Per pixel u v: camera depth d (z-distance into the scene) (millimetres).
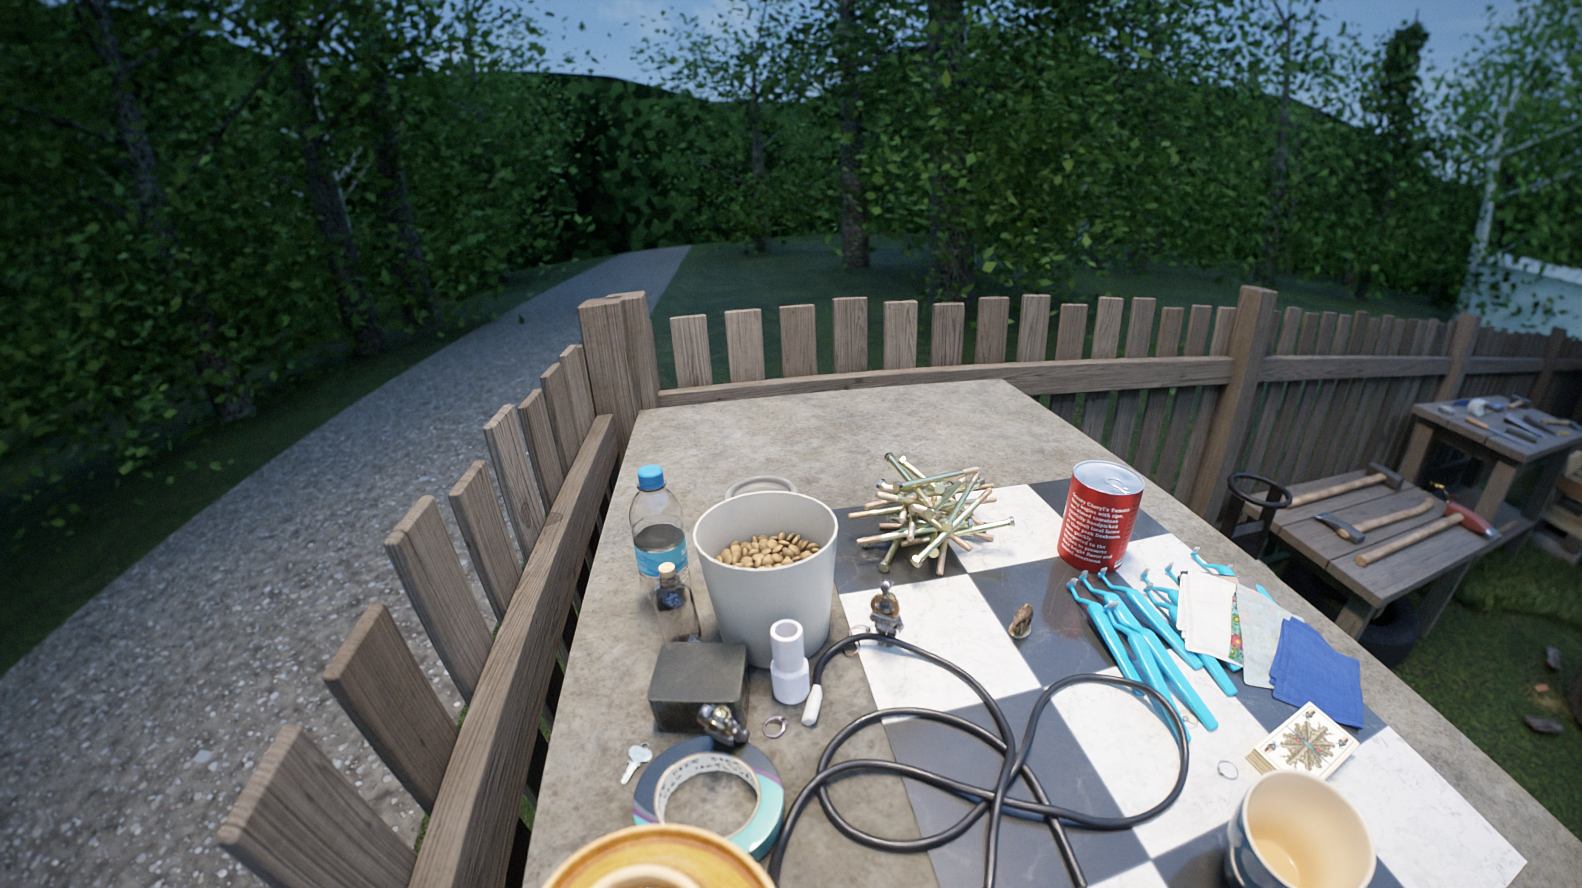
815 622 498
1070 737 411
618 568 657
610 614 580
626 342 1073
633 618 575
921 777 387
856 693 478
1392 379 1731
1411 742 328
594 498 899
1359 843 227
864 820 364
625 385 1097
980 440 965
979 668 492
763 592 452
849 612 575
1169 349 1442
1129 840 320
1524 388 2104
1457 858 228
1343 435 1800
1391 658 1359
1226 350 1483
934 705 457
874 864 332
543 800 372
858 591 605
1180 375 1444
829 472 872
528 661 523
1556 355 1925
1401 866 241
